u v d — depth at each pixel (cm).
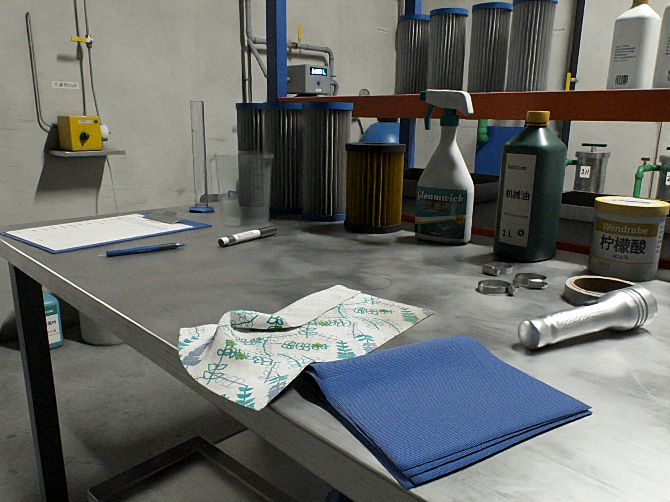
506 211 87.0
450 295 69.4
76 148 247.1
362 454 36.4
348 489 36.9
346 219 109.4
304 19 348.1
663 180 269.2
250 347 52.4
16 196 251.5
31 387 110.8
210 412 200.5
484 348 50.9
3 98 240.6
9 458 172.1
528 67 137.0
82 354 247.2
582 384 46.5
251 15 320.5
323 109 111.9
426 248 94.3
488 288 69.8
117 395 211.6
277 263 83.3
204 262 83.2
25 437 183.4
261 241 97.7
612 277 77.4
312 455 39.2
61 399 208.1
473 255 89.9
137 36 276.4
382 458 35.8
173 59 292.0
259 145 131.1
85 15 251.0
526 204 84.0
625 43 123.9
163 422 193.5
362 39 387.3
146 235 99.8
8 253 93.6
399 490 33.3
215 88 312.9
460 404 41.8
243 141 131.8
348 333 56.4
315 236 102.4
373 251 91.6
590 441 38.2
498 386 44.7
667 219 104.4
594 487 33.4
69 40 254.8
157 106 290.7
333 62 361.2
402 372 46.2
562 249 97.0
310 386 44.8
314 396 43.8
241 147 132.9
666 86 112.6
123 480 128.2
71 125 243.8
